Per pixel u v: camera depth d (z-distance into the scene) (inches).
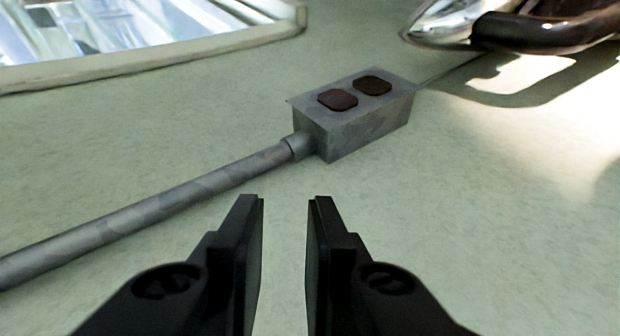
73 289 7.56
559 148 11.15
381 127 11.30
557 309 7.16
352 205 9.24
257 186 9.87
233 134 12.02
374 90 10.96
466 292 7.33
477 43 12.44
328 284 2.38
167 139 11.77
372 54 17.65
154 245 8.31
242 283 2.36
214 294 2.23
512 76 15.11
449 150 11.16
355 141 10.76
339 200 9.39
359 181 10.01
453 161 10.71
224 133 12.07
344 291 2.32
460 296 7.26
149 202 8.30
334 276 2.35
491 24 11.88
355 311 2.00
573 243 8.37
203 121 12.69
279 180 10.07
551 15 14.89
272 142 11.63
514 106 13.20
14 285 7.32
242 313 2.41
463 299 7.21
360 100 10.69
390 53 17.68
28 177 10.29
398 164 10.62
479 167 10.48
